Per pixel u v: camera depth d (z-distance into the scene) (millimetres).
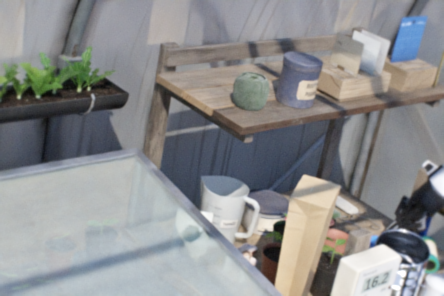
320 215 1703
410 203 2253
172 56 1920
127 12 1993
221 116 1773
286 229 1735
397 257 1511
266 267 1963
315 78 1866
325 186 1776
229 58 2039
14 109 1753
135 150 1904
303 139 2736
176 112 2527
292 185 3043
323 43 2239
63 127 2098
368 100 2012
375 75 2019
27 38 1867
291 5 2331
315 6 2398
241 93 1798
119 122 2205
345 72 2002
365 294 1488
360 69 2041
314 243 1730
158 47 2376
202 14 2429
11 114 1756
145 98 2217
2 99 1802
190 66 2485
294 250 1760
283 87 1878
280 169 2722
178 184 2664
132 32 2049
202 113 1867
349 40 1980
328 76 1970
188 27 2423
